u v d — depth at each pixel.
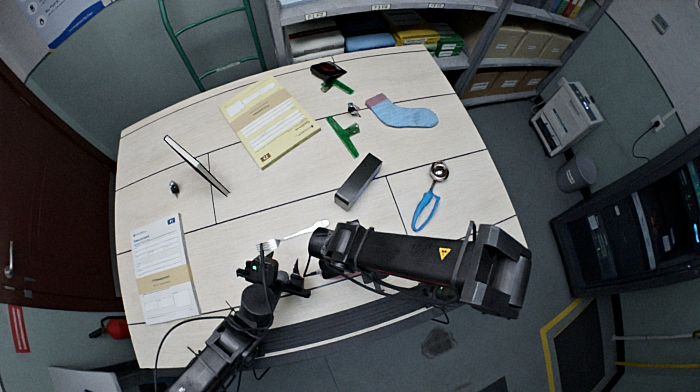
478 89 1.585
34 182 0.601
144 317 0.576
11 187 0.429
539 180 1.642
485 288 0.238
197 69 1.213
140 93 1.138
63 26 0.460
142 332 0.577
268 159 0.740
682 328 0.507
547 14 0.915
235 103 0.800
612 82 1.023
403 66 0.899
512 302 0.257
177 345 0.580
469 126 0.829
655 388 0.526
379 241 0.367
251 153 0.744
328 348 0.614
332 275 0.566
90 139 1.134
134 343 0.561
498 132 1.744
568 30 1.193
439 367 1.257
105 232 1.179
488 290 0.239
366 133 0.800
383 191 0.745
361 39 1.042
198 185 0.730
